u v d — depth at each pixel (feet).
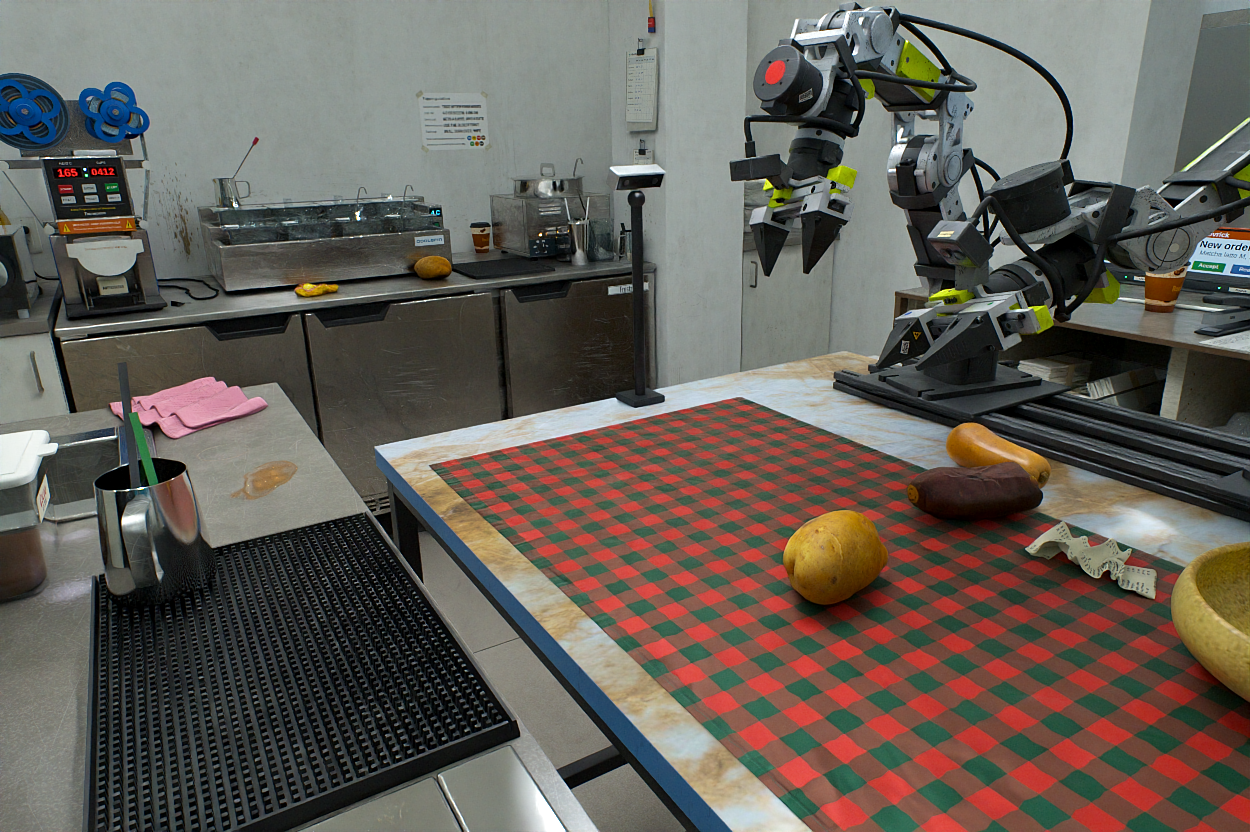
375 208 10.361
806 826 1.784
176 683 2.221
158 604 2.594
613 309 9.856
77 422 4.445
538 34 11.479
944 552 2.892
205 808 1.803
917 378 4.352
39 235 9.297
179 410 4.325
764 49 12.192
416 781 1.905
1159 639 2.391
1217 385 5.964
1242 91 11.094
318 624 2.505
